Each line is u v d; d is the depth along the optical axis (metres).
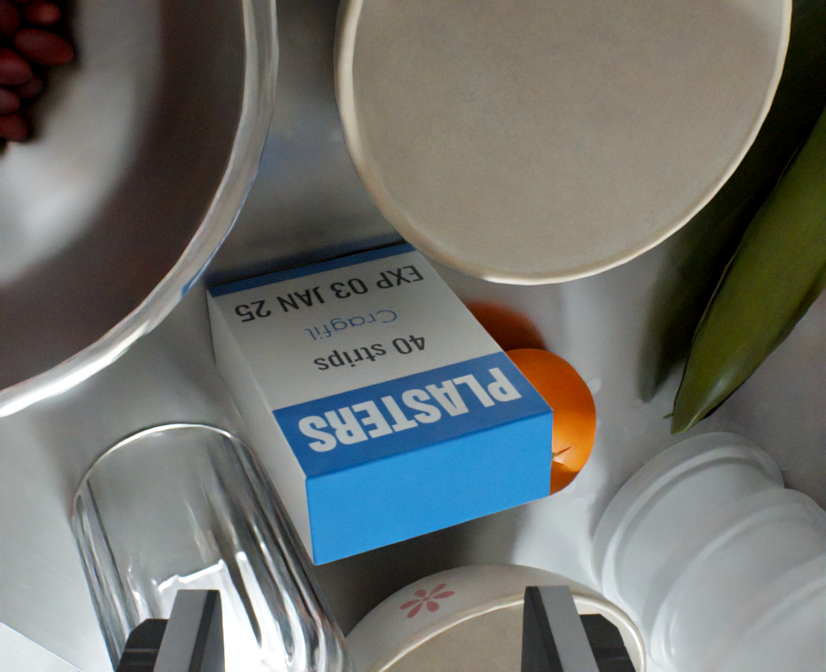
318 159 0.357
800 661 0.515
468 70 0.350
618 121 0.356
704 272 0.437
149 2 0.289
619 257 0.339
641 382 0.451
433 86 0.343
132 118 0.302
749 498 0.511
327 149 0.357
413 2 0.331
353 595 0.449
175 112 0.292
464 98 0.350
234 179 0.277
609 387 0.446
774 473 0.509
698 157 0.345
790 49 0.403
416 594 0.406
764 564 0.539
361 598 0.451
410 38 0.334
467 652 0.475
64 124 0.306
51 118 0.307
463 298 0.402
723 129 0.341
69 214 0.306
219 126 0.279
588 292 0.420
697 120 0.347
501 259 0.331
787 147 0.423
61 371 0.284
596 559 0.491
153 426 0.380
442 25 0.342
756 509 0.516
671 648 0.543
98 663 0.419
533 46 0.355
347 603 0.450
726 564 0.527
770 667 0.516
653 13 0.347
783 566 0.546
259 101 0.270
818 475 0.523
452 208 0.335
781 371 0.479
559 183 0.353
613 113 0.357
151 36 0.293
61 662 1.485
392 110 0.329
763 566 0.539
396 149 0.327
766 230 0.412
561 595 0.194
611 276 0.421
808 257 0.406
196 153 0.286
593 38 0.355
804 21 0.399
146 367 0.369
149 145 0.299
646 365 0.448
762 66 0.331
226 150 0.277
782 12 0.320
